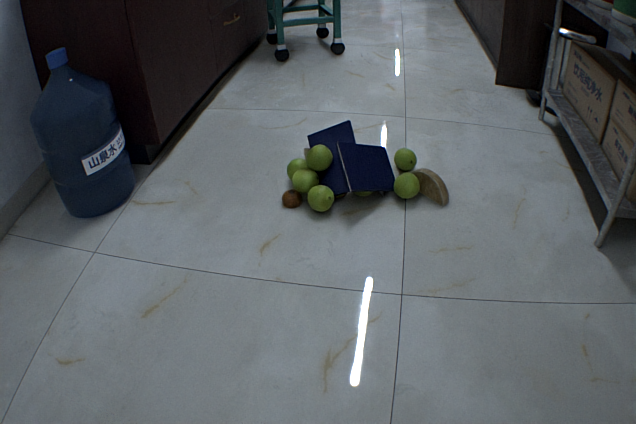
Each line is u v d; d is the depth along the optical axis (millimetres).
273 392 736
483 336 793
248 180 1242
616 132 950
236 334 841
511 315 824
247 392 737
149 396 725
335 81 1758
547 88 1382
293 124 1483
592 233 987
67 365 766
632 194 855
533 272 908
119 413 690
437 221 1067
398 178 1121
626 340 713
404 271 948
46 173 1301
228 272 973
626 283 836
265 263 990
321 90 1692
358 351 797
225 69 1726
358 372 761
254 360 792
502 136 1381
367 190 1078
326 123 1477
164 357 796
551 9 1420
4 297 908
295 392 735
